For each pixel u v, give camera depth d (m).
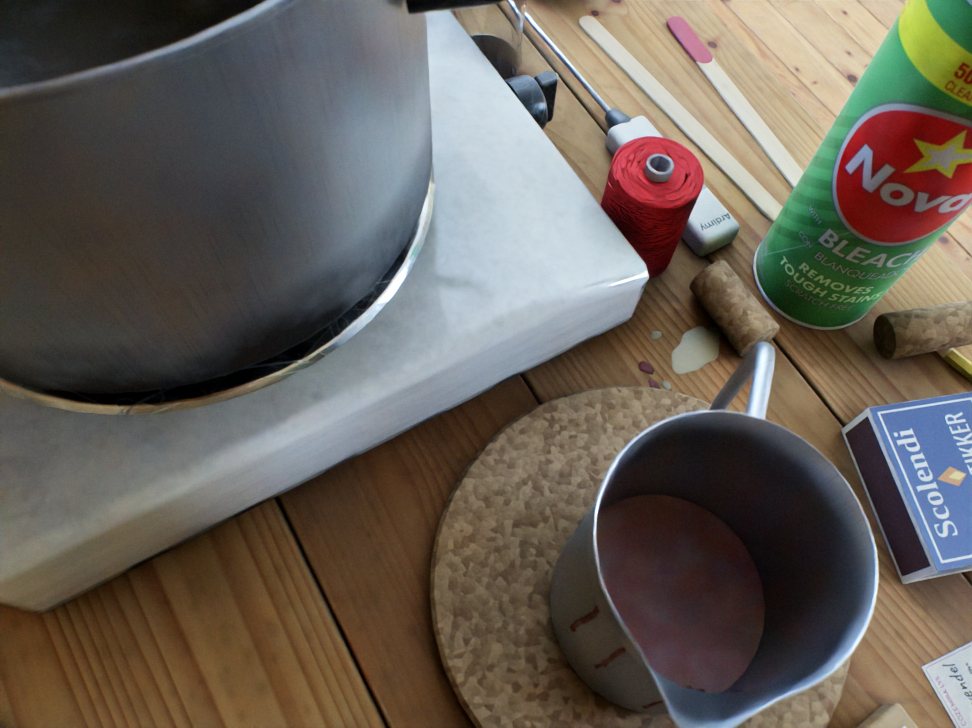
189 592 0.297
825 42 1.842
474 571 0.301
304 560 0.308
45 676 0.280
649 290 0.381
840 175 0.302
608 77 0.445
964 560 0.305
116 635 0.288
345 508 0.318
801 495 0.238
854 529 0.219
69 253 0.181
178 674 0.284
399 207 0.261
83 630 0.288
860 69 1.810
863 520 0.214
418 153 0.262
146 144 0.162
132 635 0.289
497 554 0.305
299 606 0.299
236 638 0.292
